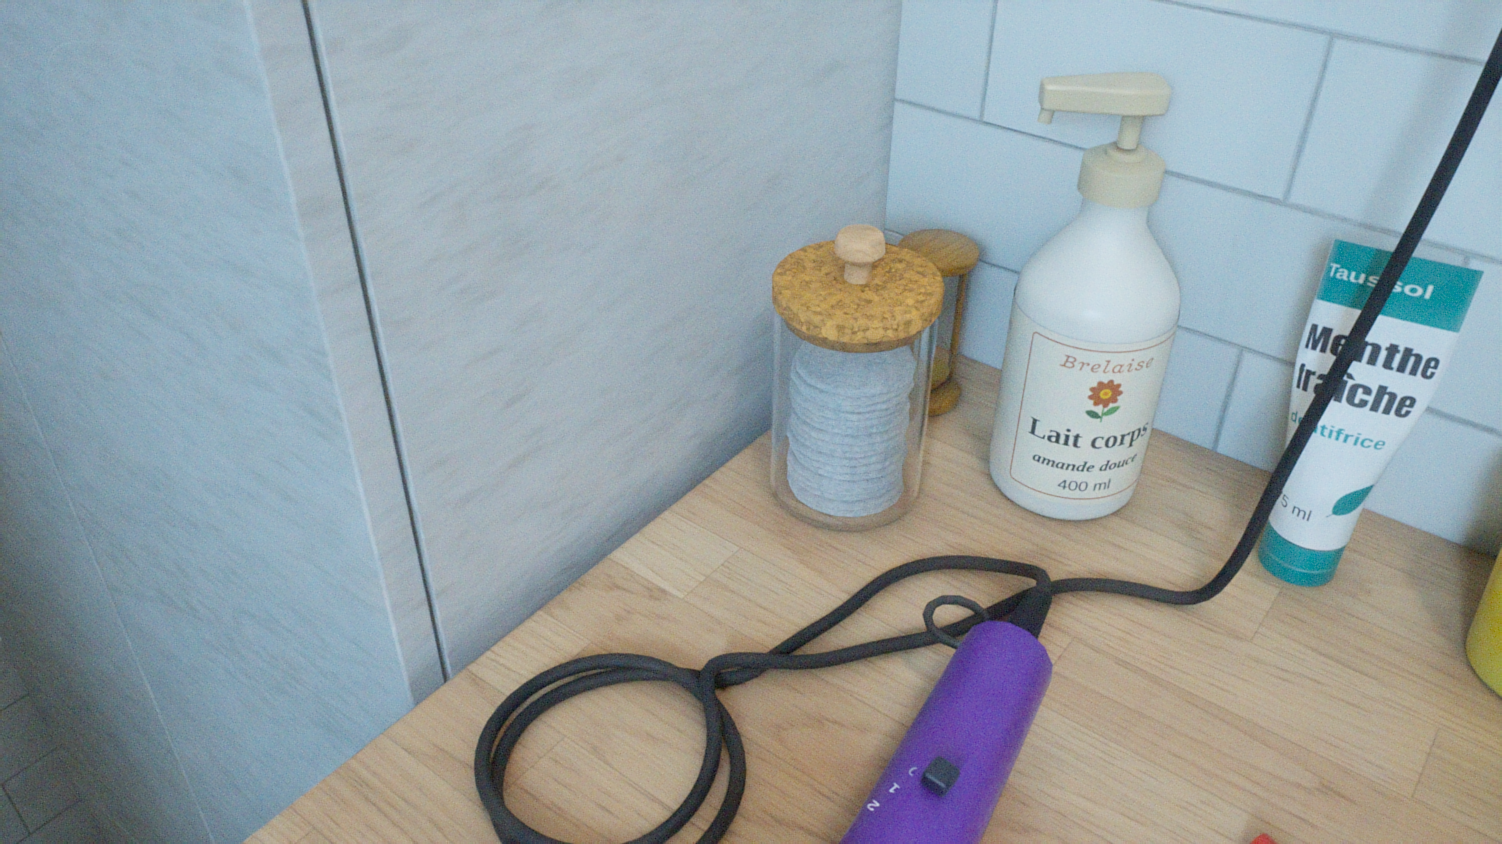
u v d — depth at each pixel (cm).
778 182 57.1
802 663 48.3
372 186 38.3
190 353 46.6
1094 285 50.0
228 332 43.6
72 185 46.1
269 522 49.8
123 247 45.9
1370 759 45.5
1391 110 48.8
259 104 34.9
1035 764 45.3
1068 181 59.2
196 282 43.3
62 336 54.9
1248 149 53.0
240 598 56.7
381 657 49.1
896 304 50.0
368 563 45.5
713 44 49.4
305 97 35.4
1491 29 45.4
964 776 38.5
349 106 36.6
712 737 45.1
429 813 43.5
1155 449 61.0
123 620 72.0
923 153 63.6
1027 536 55.7
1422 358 46.9
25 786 111.4
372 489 43.4
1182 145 54.8
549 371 48.7
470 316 44.0
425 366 43.1
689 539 55.5
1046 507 56.0
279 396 43.4
